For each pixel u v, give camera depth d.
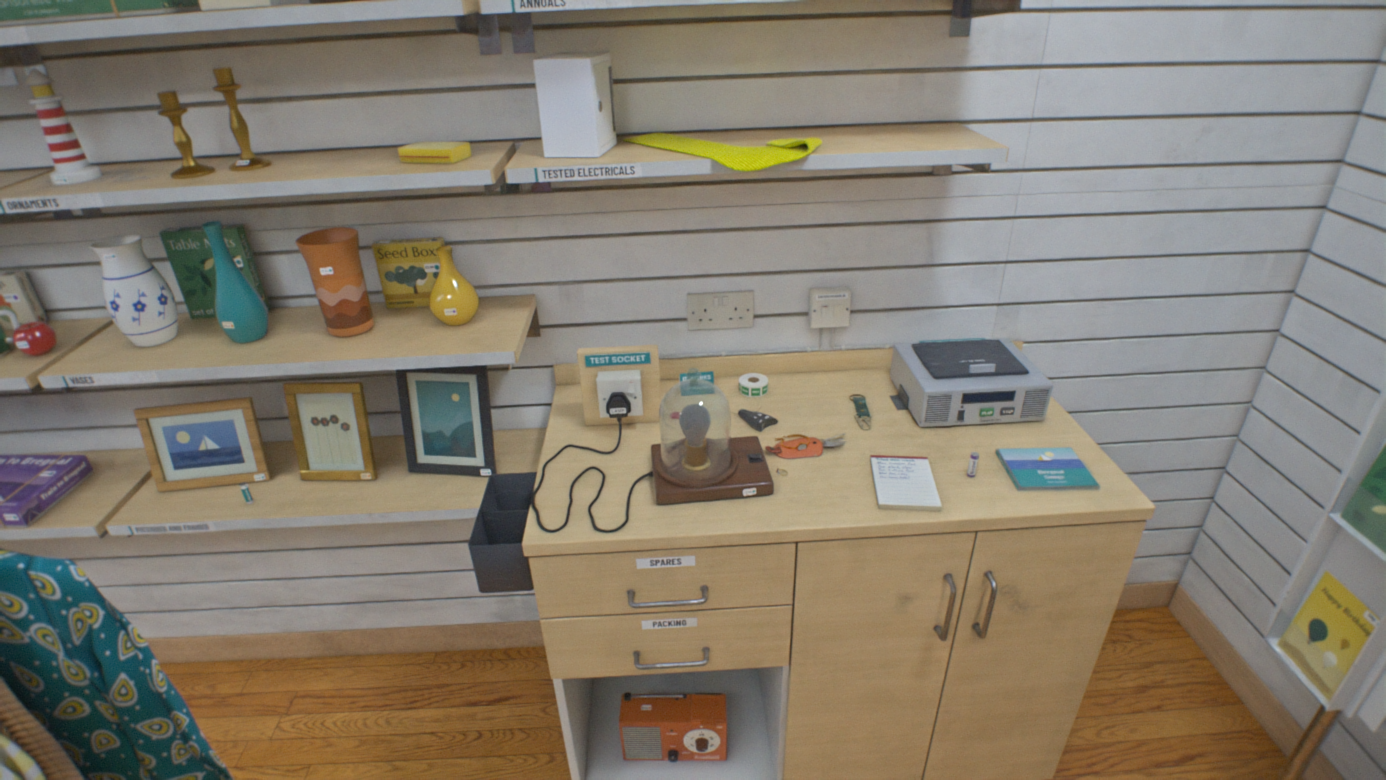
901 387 1.577
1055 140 1.488
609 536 1.236
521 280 1.587
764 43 1.377
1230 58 1.420
